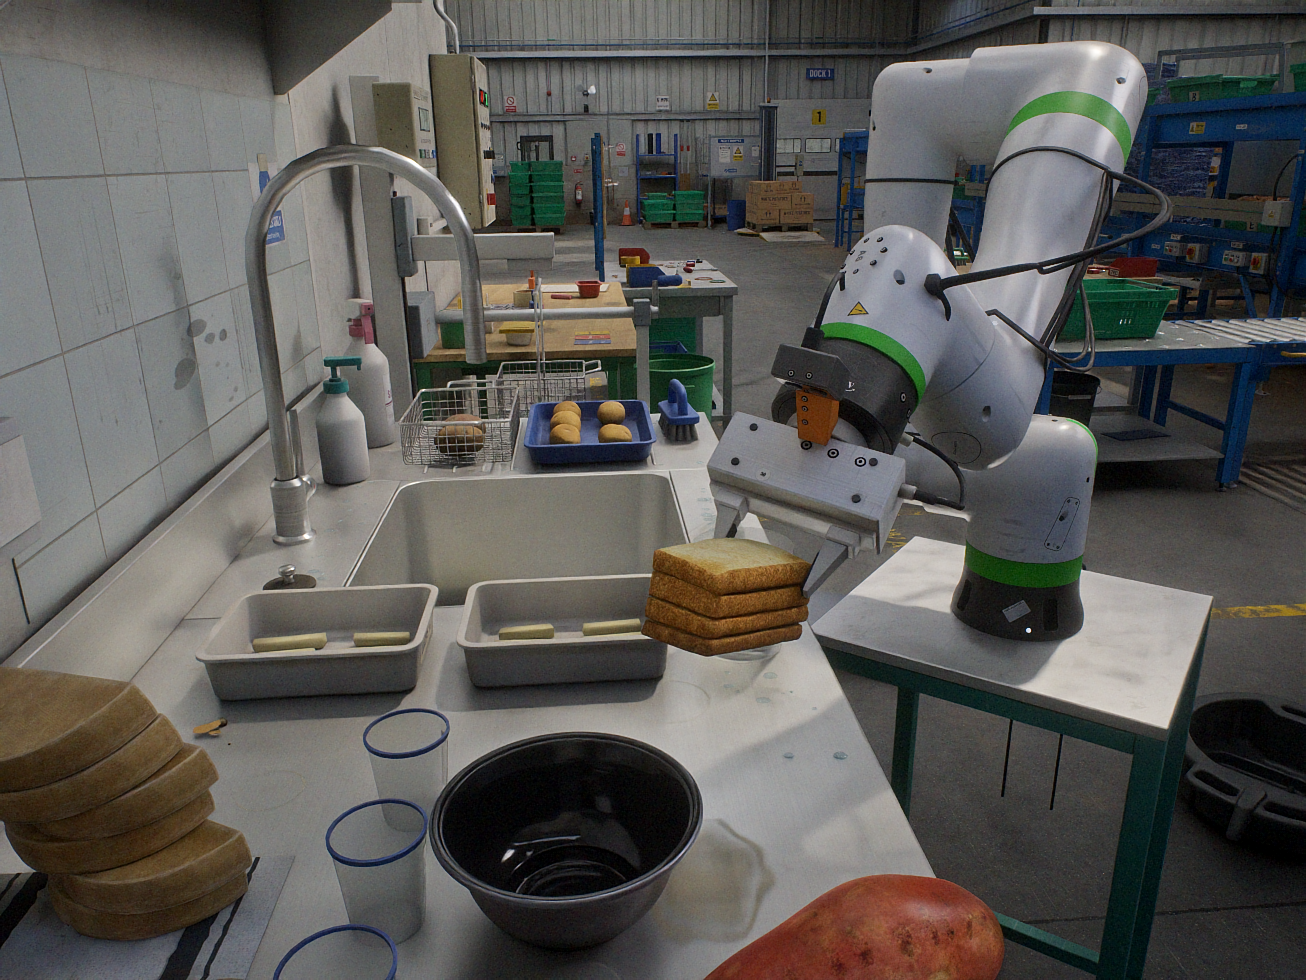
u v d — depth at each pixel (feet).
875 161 3.766
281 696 2.906
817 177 68.759
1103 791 7.215
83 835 1.901
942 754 7.687
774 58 66.837
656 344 19.028
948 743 7.829
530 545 5.027
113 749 1.836
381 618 3.295
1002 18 51.803
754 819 2.359
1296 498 13.169
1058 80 3.282
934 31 63.090
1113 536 11.968
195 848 1.995
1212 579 10.734
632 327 9.579
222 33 4.341
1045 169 3.078
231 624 3.090
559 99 66.653
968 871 6.433
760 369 21.570
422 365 8.463
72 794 1.824
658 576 2.128
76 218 3.007
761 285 35.435
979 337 2.600
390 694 2.935
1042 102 3.254
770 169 60.485
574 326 9.685
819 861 2.216
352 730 2.752
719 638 2.071
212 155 4.148
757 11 65.804
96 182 3.140
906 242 2.530
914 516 12.722
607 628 3.232
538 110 66.840
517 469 5.040
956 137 3.610
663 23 65.600
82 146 3.060
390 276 6.729
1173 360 12.771
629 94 66.870
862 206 45.417
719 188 69.140
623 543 5.063
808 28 66.389
